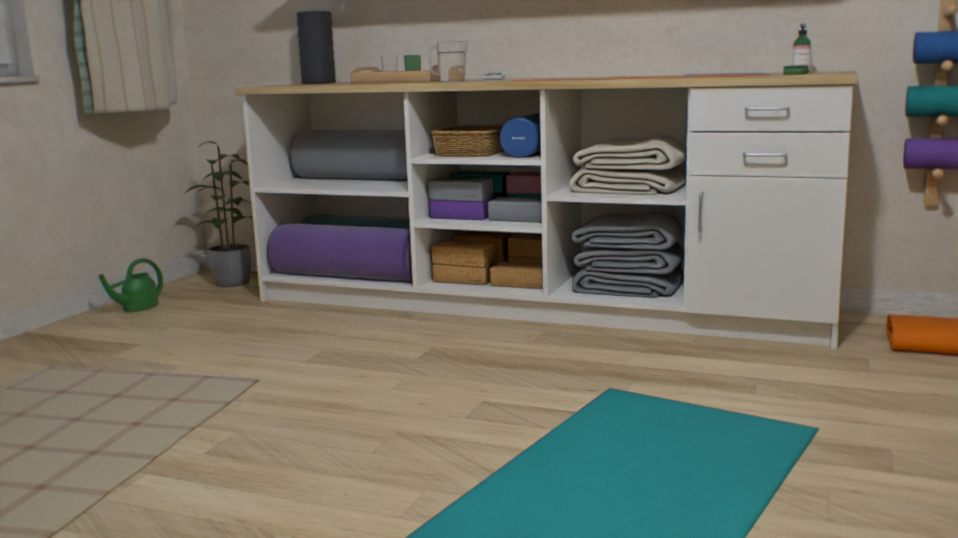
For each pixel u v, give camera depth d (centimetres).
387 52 385.4
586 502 199.5
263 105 371.4
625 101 351.5
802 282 294.6
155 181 408.6
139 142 397.8
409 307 357.5
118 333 340.0
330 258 363.3
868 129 322.9
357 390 273.3
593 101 356.2
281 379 284.9
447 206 349.0
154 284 375.2
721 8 332.0
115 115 383.6
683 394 262.0
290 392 273.3
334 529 192.2
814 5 320.3
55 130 354.5
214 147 429.8
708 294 307.0
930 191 317.7
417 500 203.8
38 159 347.7
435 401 262.5
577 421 243.8
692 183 300.5
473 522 192.4
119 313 367.9
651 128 350.2
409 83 340.0
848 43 319.0
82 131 367.3
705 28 335.6
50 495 210.9
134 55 359.0
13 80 331.9
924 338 288.0
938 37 296.8
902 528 185.6
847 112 278.1
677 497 200.5
